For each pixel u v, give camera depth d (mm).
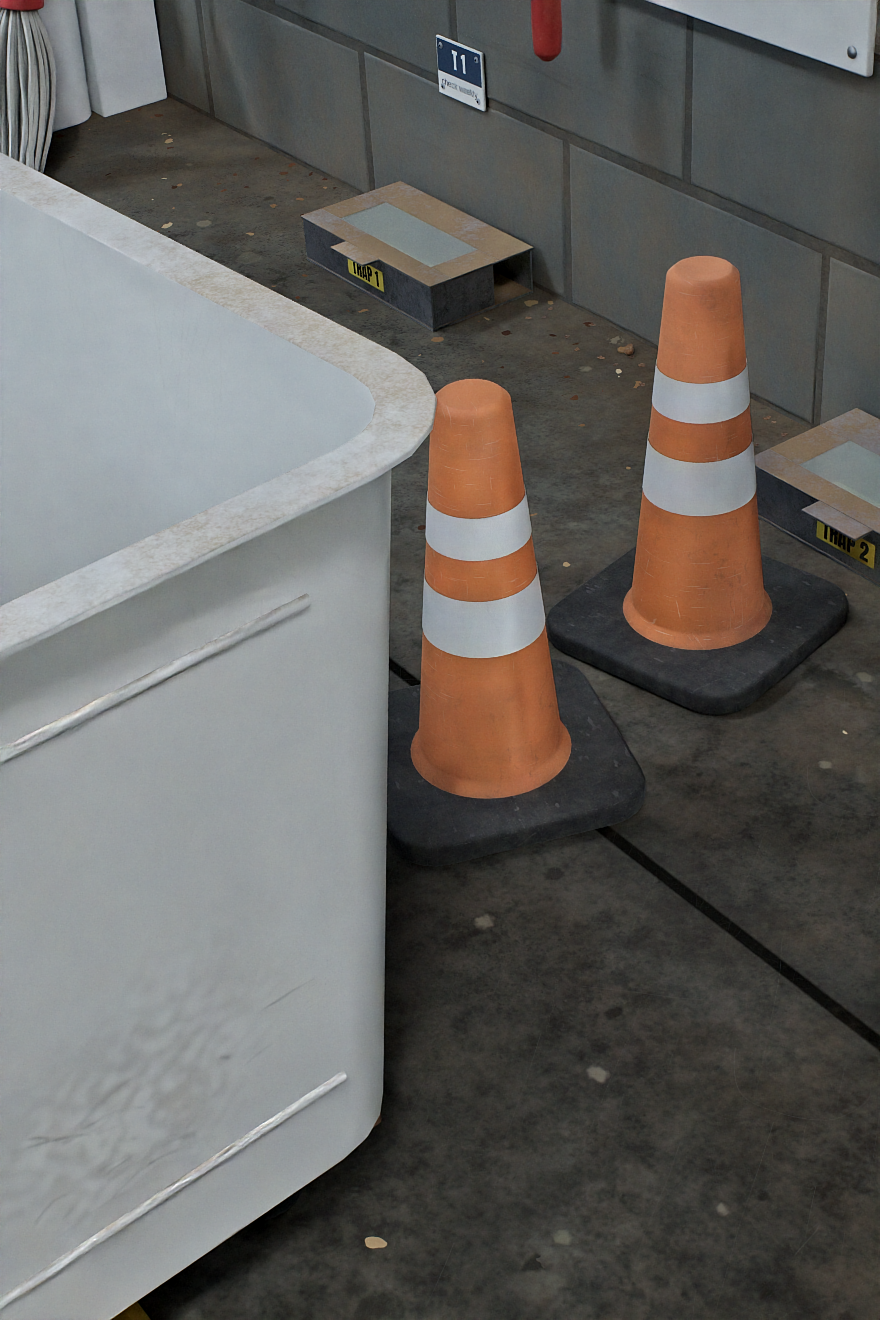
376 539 1012
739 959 1549
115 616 912
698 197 2177
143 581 884
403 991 1543
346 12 2590
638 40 2154
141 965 1040
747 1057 1469
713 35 2057
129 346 1193
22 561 1431
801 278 2094
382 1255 1349
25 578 1438
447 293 2396
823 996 1513
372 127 2646
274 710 1014
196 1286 1338
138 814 984
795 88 1992
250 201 2749
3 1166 1043
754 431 2180
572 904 1609
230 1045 1123
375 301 2484
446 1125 1435
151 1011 1063
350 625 1022
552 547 2022
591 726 1753
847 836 1653
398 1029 1512
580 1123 1429
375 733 1086
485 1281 1328
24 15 2729
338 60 2651
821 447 2029
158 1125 1114
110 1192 1114
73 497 1328
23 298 1276
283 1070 1168
